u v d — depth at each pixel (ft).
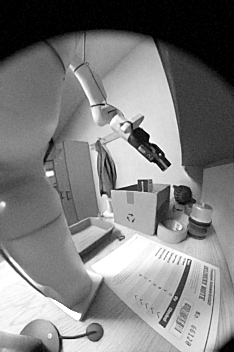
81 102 3.096
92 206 5.173
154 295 0.390
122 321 0.291
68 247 0.329
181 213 1.313
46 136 0.184
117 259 0.769
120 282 0.545
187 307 0.243
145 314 0.298
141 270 0.604
